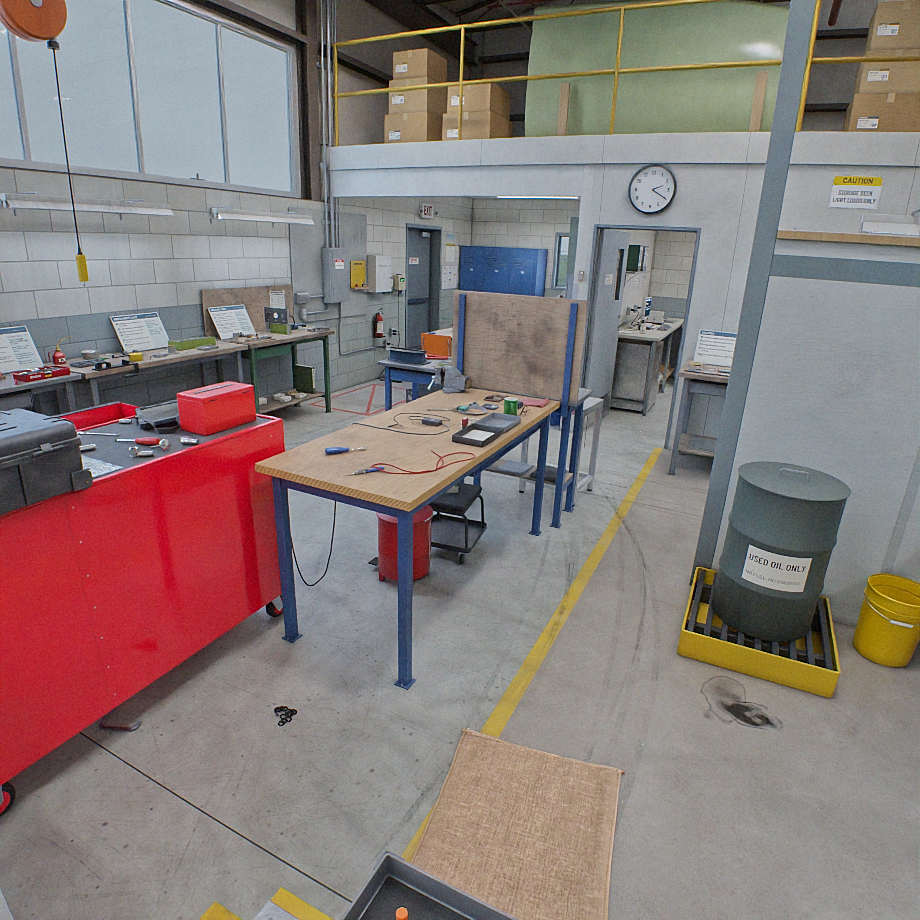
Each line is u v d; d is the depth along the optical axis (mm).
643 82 5399
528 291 9293
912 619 2584
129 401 4881
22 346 3960
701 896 1676
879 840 1845
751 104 5073
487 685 2519
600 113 5651
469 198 9626
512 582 3319
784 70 2465
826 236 2563
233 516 2447
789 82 2470
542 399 3677
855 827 1893
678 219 5086
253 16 5207
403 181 6134
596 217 5388
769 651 2671
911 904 1640
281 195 6122
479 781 2038
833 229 4594
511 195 5677
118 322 4619
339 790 1989
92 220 4309
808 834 1870
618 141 5096
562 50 5647
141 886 1631
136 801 1896
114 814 1844
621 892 1686
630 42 5371
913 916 1606
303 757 2114
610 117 5135
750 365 2879
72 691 1909
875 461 2748
